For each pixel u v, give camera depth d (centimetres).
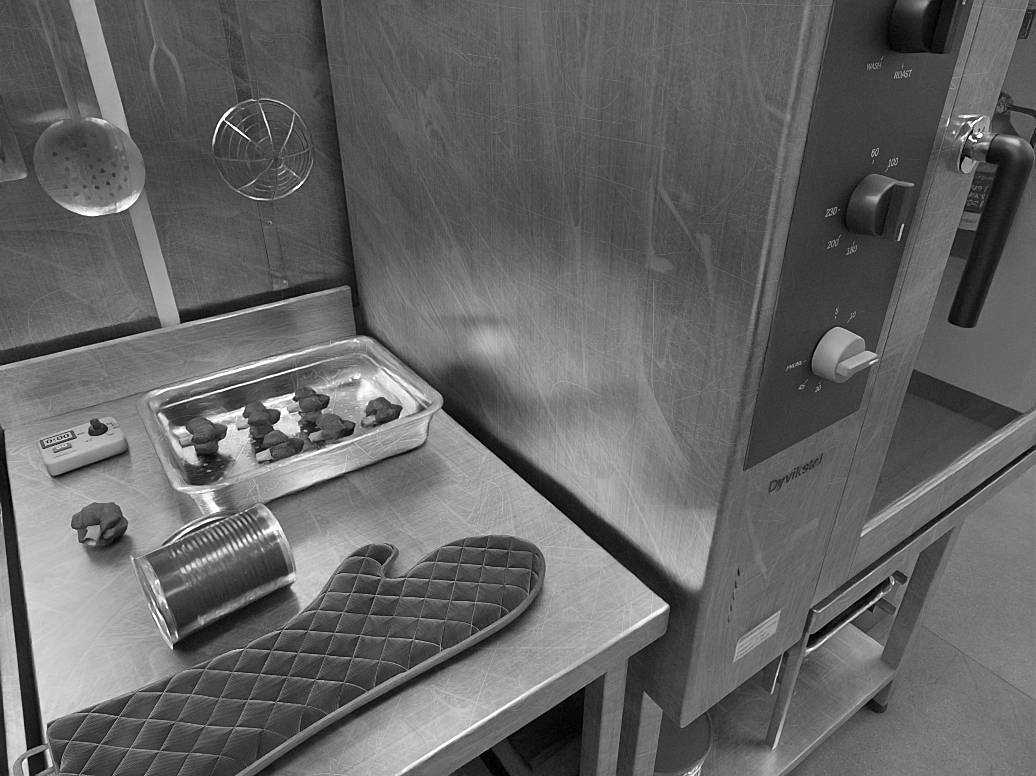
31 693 66.2
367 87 92.4
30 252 91.7
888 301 62.3
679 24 49.4
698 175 51.9
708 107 49.4
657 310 59.7
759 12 44.2
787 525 69.8
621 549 75.0
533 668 61.6
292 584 70.3
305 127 101.7
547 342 75.0
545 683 60.4
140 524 78.1
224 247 105.6
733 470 58.8
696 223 53.4
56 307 96.0
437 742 55.7
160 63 91.5
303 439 92.3
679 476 63.7
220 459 88.6
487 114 71.8
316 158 108.1
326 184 110.6
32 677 69.0
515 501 81.4
